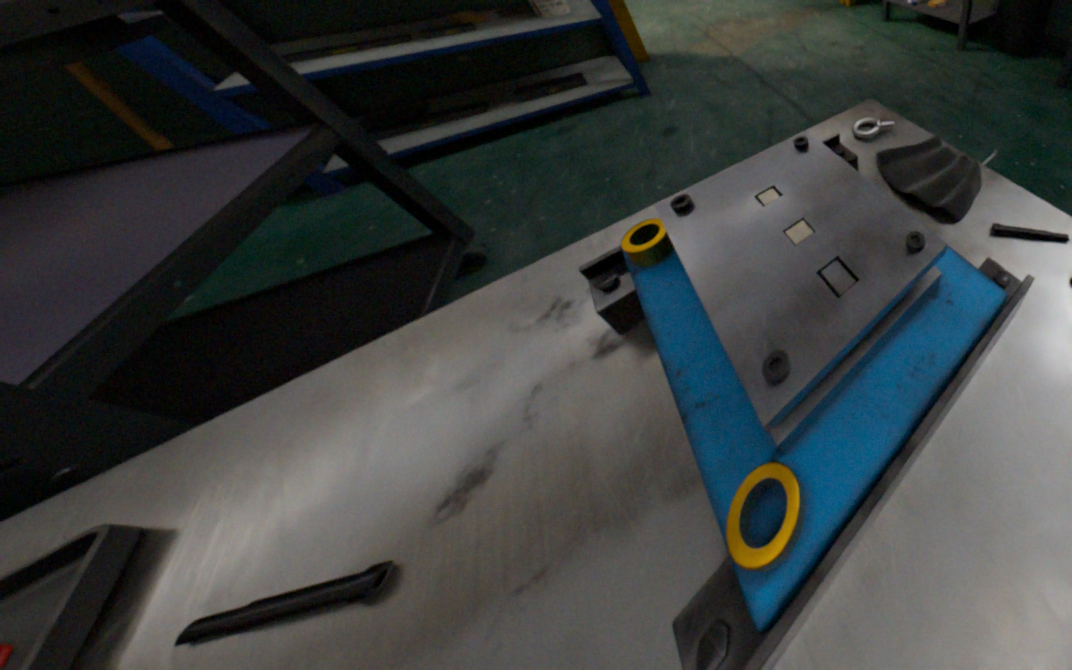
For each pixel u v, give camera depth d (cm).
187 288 43.2
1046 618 19.4
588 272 30.3
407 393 27.5
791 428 19.1
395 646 18.5
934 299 27.3
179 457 24.4
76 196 52.1
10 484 30.6
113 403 59.4
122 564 20.4
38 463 31.3
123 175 55.8
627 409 26.8
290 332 68.9
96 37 47.6
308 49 116.3
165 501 22.7
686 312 26.3
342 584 19.6
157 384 61.7
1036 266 37.1
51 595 19.5
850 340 19.4
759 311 20.7
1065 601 19.9
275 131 65.6
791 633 17.0
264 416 26.2
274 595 19.5
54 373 33.6
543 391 27.7
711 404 21.8
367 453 24.6
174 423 38.8
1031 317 32.8
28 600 19.4
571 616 19.3
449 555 21.0
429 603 19.6
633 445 25.1
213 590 19.9
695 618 16.8
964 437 25.7
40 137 101.5
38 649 17.4
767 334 19.6
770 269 22.9
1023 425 26.3
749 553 15.6
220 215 48.8
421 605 19.6
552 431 25.7
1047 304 33.8
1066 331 31.8
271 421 26.0
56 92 100.4
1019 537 21.8
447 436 25.4
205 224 47.5
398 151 122.3
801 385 17.7
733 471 19.3
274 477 23.6
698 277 22.4
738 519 16.4
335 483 23.4
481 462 24.3
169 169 57.0
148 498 22.8
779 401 17.1
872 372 23.3
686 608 17.0
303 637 18.7
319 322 70.4
